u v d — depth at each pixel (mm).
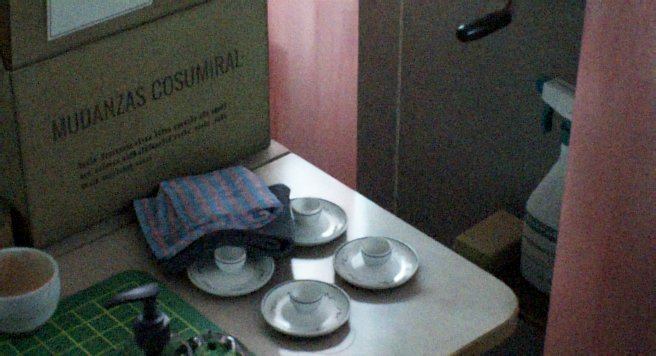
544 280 1728
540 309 1715
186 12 1563
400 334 1437
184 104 1616
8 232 1525
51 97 1482
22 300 1374
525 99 1774
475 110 1853
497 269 1776
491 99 1822
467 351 1428
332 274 1523
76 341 1421
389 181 2050
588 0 1381
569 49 1687
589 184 1490
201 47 1599
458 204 1948
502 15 1614
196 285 1488
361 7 1957
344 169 1831
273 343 1424
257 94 1691
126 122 1568
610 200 1496
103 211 1597
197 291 1496
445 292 1497
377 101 2004
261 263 1528
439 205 1981
